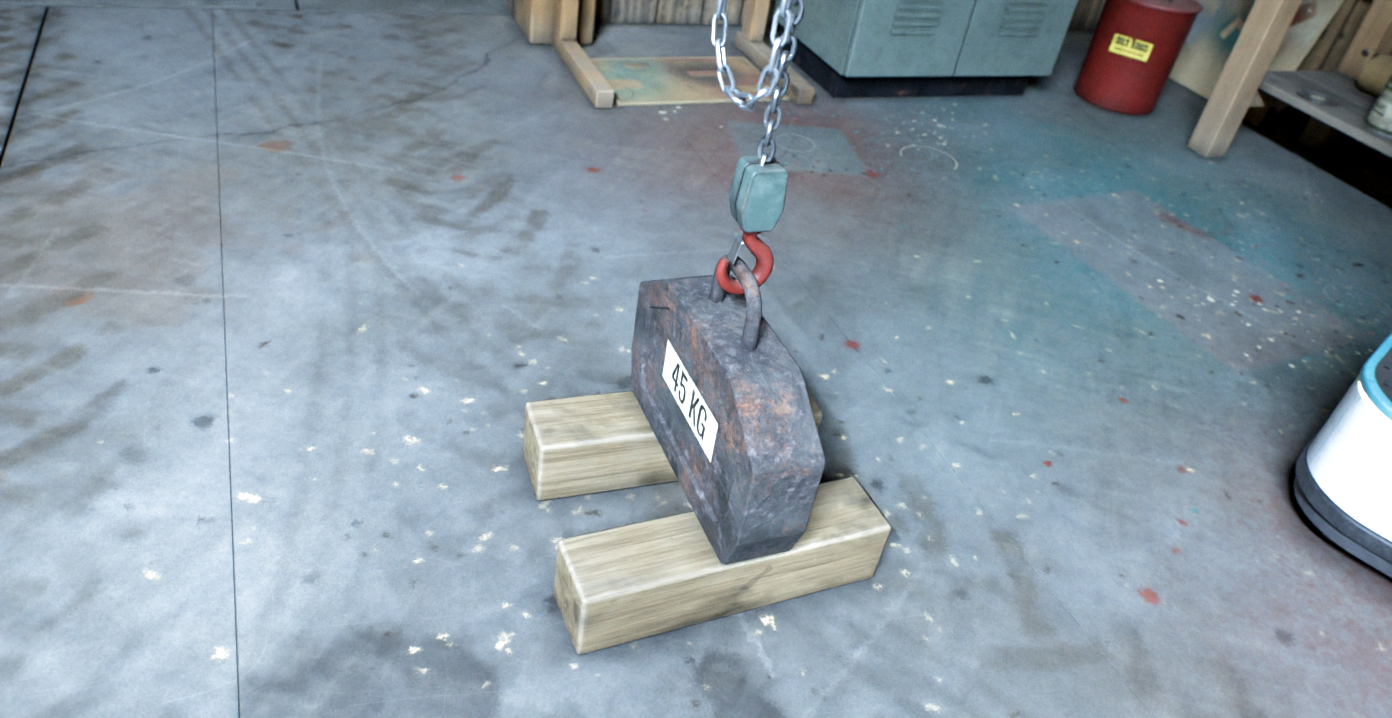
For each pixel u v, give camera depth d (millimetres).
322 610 1153
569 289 1765
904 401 1641
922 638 1247
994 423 1628
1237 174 2682
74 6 2456
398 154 2080
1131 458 1606
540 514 1322
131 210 1766
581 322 1689
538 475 1312
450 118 2256
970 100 2846
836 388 1643
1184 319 1999
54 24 2354
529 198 2010
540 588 1224
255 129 2078
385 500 1303
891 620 1263
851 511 1267
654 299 1266
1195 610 1353
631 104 2459
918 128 2616
